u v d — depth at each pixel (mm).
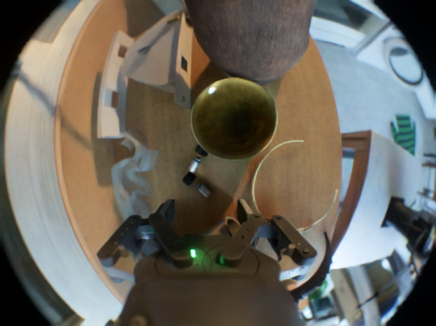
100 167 243
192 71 193
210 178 215
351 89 662
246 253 73
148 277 51
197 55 186
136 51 168
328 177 176
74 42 96
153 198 245
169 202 143
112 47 156
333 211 180
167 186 233
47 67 65
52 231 104
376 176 155
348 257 188
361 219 174
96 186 228
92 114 214
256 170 188
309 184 184
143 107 221
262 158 194
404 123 473
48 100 96
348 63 607
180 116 209
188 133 211
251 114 170
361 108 666
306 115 170
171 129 216
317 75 152
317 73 152
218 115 176
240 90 144
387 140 136
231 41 80
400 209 109
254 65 107
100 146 244
